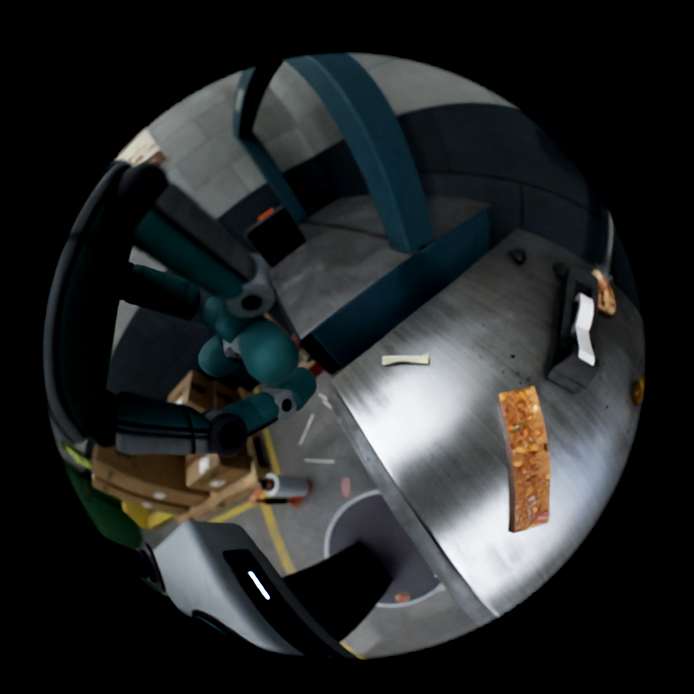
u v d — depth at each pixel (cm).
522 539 8.9
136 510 117.9
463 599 10.1
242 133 49.9
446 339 24.5
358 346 46.5
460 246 42.0
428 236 36.4
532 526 8.6
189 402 97.8
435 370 23.0
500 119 13.3
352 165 71.9
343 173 82.3
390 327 47.7
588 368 9.5
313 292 45.3
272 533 89.4
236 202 83.7
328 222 75.5
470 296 26.2
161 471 83.5
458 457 16.8
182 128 35.6
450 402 20.2
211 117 40.5
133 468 65.3
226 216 85.8
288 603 8.9
